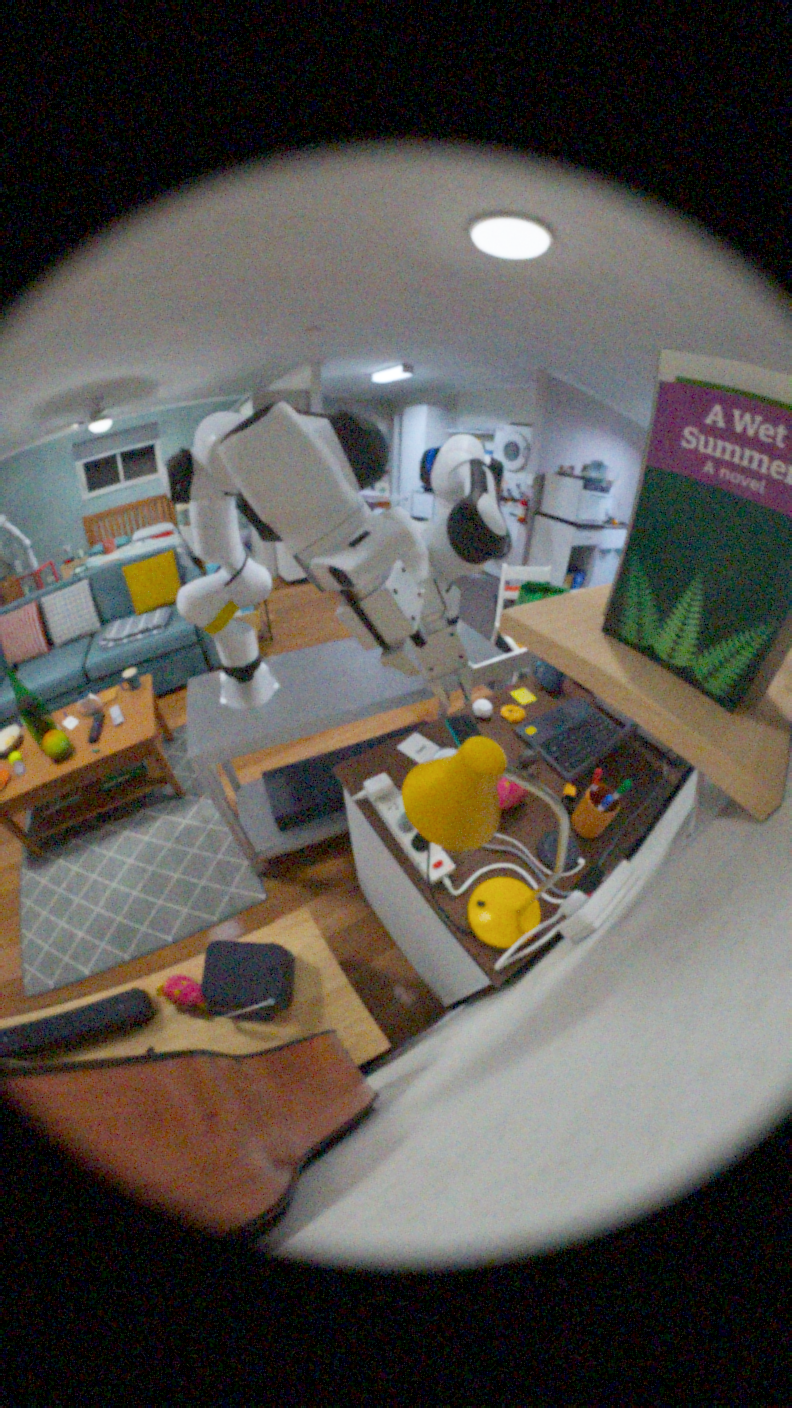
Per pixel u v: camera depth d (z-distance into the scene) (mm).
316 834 1319
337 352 2328
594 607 272
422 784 379
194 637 2053
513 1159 53
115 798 1334
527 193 335
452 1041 369
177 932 1048
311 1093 171
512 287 1008
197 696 1023
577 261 652
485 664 1097
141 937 996
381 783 717
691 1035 56
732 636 155
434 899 579
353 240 682
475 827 358
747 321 514
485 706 959
